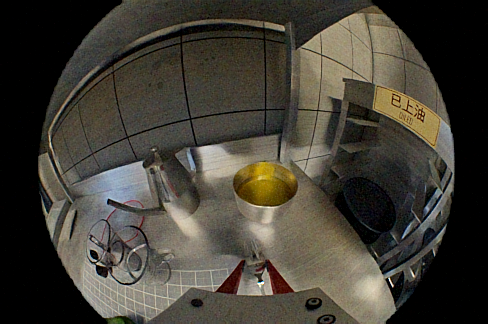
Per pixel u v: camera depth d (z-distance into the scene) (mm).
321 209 226
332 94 330
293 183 233
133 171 273
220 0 66
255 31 181
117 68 123
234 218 225
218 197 269
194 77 223
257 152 359
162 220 213
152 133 263
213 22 145
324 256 147
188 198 210
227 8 93
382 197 339
